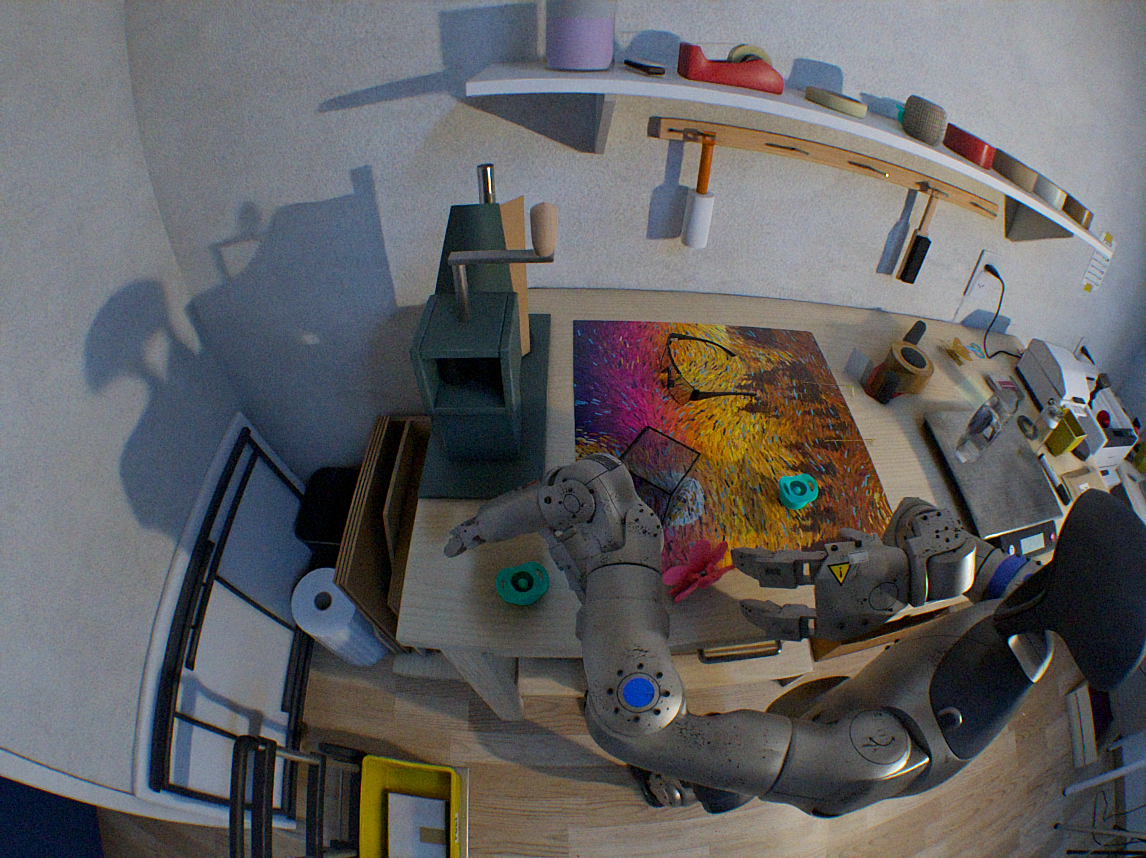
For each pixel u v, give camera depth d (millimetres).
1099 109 414
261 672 1016
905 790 241
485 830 974
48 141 297
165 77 493
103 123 436
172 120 577
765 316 945
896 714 270
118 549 654
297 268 910
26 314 375
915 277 866
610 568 359
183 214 752
